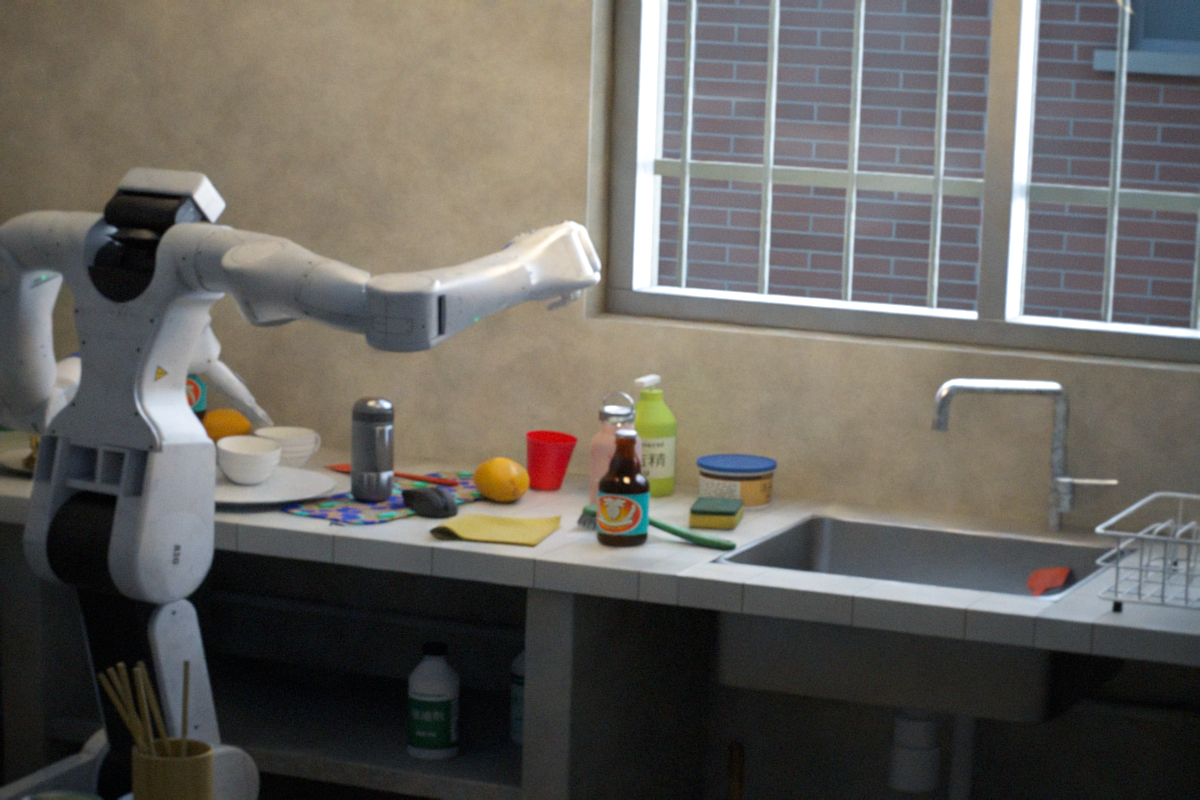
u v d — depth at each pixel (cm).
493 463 484.9
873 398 487.4
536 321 507.5
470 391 514.4
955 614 426.2
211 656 532.0
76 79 533.0
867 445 489.2
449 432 517.2
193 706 445.0
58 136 536.4
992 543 471.4
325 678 512.5
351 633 531.4
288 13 515.0
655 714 482.4
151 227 430.6
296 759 476.1
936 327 489.2
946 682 438.3
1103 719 482.0
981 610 424.7
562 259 416.9
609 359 503.7
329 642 533.4
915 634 438.8
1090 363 472.8
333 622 532.3
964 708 437.9
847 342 487.4
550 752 457.7
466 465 514.2
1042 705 434.5
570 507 483.8
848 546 480.6
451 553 454.7
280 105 518.6
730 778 485.3
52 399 454.6
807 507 487.7
